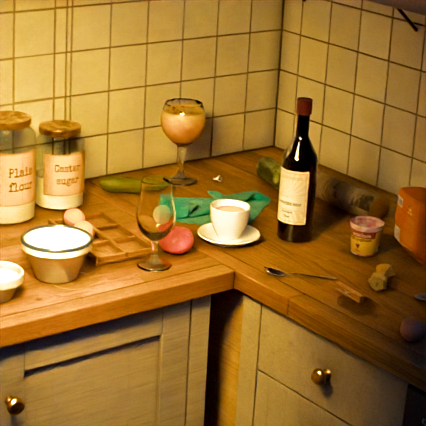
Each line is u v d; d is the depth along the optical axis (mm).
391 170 2880
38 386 2227
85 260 2413
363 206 2685
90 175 2881
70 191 2657
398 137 2843
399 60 2799
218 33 2988
